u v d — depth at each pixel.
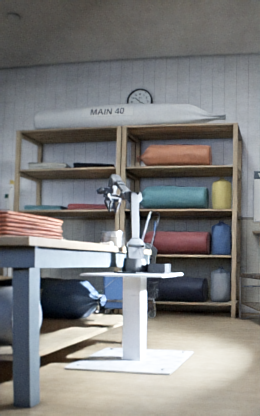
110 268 5.096
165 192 4.558
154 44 4.736
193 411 1.600
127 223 5.079
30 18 4.132
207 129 4.642
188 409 1.622
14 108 5.225
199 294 4.517
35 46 4.712
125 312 2.373
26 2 3.853
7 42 4.592
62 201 5.156
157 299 4.614
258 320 4.260
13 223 1.729
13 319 1.585
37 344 1.632
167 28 4.397
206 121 4.731
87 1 3.882
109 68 5.113
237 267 4.910
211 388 1.906
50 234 1.943
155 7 4.009
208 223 4.991
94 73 5.130
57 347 1.818
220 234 4.581
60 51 4.853
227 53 4.951
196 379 2.053
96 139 5.020
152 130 4.683
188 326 3.794
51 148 5.174
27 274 1.580
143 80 5.073
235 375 2.138
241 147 4.914
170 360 2.392
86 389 1.845
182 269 5.016
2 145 5.237
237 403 1.702
